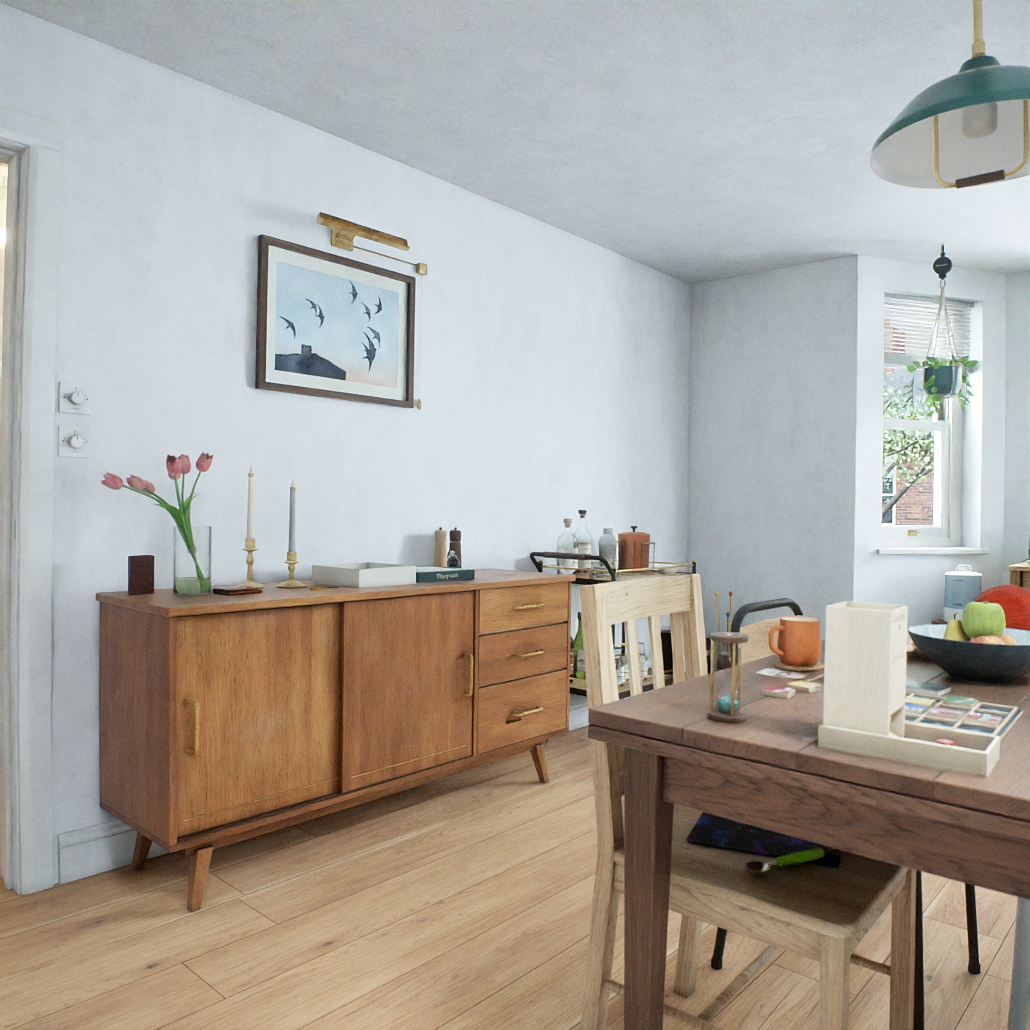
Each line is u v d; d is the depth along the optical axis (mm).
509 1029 1631
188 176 2471
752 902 1260
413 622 2592
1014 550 4303
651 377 4416
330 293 2861
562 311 3838
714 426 4616
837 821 1096
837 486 4151
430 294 3219
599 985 1450
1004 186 3171
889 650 1042
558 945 1961
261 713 2217
